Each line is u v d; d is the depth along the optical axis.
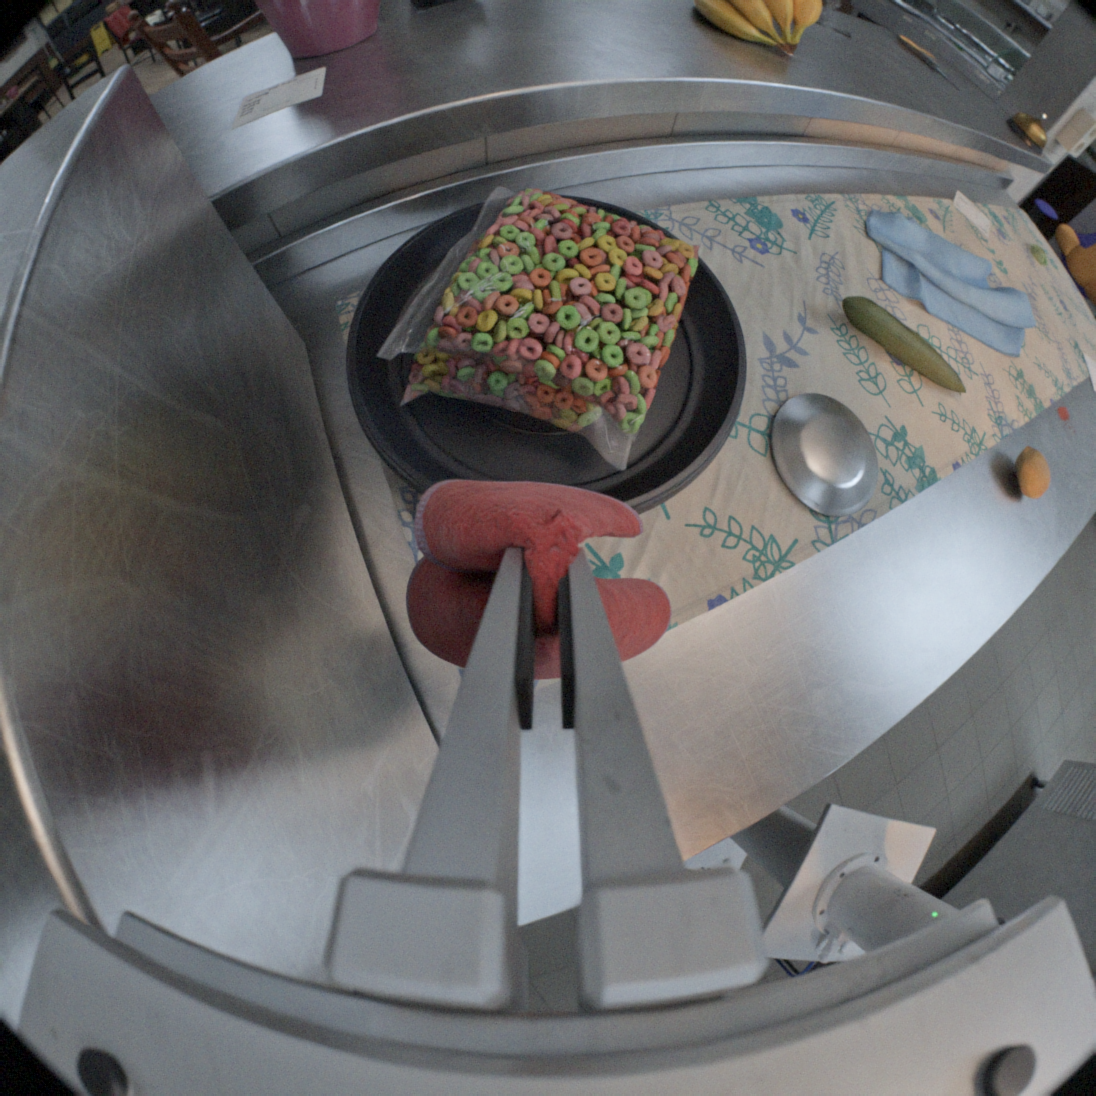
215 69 0.266
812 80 0.296
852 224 0.438
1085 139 0.317
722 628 0.337
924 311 0.420
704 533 0.349
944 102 0.349
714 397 0.349
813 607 0.345
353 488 0.339
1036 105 0.343
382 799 0.175
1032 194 1.171
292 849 0.101
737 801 0.313
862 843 0.453
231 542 0.144
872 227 0.436
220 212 0.235
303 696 0.154
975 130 0.342
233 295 0.202
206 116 0.242
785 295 0.401
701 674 0.330
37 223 0.054
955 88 0.372
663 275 0.272
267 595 0.158
